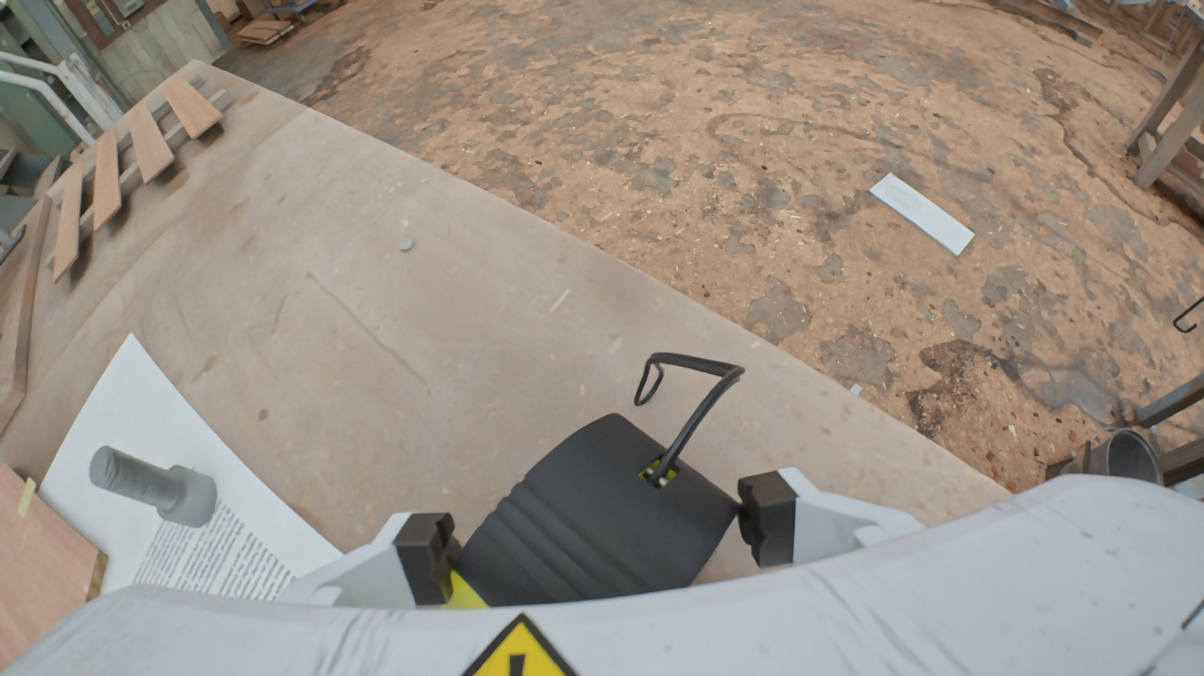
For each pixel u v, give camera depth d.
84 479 0.195
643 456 0.109
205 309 0.256
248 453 0.197
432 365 0.212
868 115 1.531
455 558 0.102
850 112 1.546
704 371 0.139
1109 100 1.623
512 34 2.179
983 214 1.232
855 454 0.169
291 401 0.210
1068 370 0.929
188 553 0.169
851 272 1.165
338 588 0.070
